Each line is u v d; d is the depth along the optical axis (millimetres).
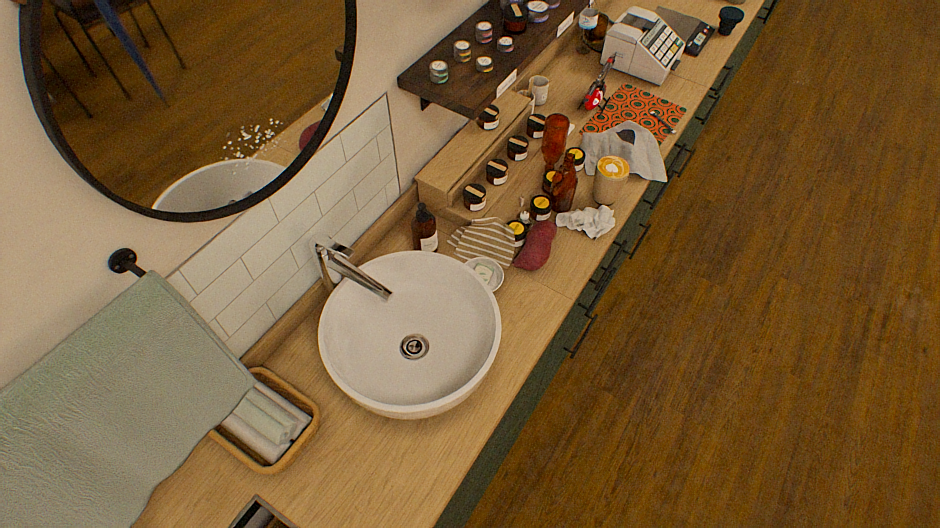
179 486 1059
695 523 1869
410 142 1350
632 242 2332
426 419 1145
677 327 2313
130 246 799
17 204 641
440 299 1283
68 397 702
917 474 1977
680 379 2175
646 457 1995
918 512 1902
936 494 1938
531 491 1919
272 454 1045
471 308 1255
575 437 2033
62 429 725
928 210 2726
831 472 1976
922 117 3144
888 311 2378
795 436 2050
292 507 1041
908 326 2336
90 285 772
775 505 1907
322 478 1072
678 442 2029
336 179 1156
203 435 1000
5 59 567
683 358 2229
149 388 825
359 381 1158
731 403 2121
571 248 1414
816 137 3027
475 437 1125
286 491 1057
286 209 1061
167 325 792
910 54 3507
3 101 582
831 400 2135
